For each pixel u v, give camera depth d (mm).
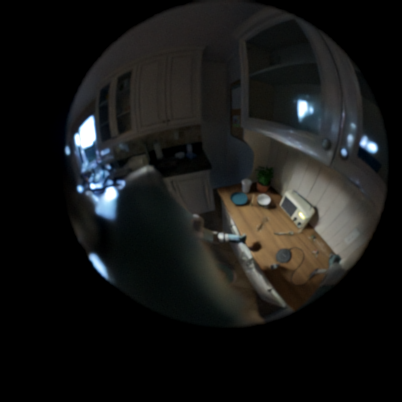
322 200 398
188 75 833
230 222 781
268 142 791
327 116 165
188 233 72
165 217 67
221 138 1719
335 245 192
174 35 285
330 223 305
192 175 1127
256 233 508
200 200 1338
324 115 174
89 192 496
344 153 123
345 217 205
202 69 1073
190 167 1105
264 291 273
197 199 1312
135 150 1235
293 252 337
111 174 747
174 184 1096
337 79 68
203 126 1523
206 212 1599
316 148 234
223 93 1374
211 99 1364
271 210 650
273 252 376
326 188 377
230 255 952
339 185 288
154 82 717
